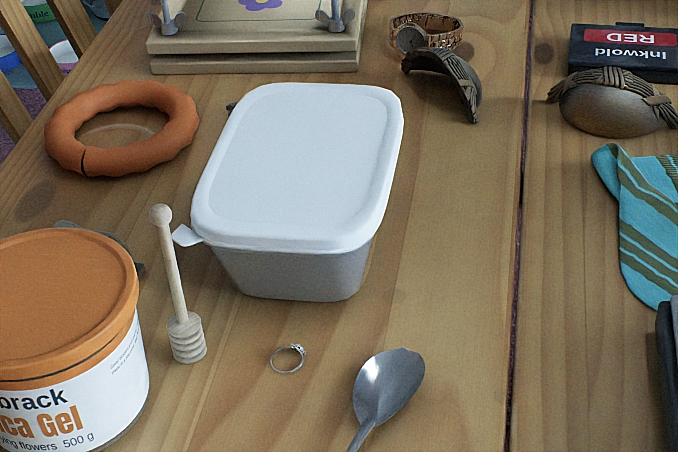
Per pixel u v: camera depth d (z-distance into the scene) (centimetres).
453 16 91.1
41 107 228.1
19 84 235.5
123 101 80.8
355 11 86.2
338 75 84.2
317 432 54.5
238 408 56.2
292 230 57.1
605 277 62.7
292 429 54.7
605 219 67.1
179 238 58.4
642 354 57.4
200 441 54.5
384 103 67.2
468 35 88.2
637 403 54.6
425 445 53.3
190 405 56.6
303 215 58.3
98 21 259.9
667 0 91.0
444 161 73.5
